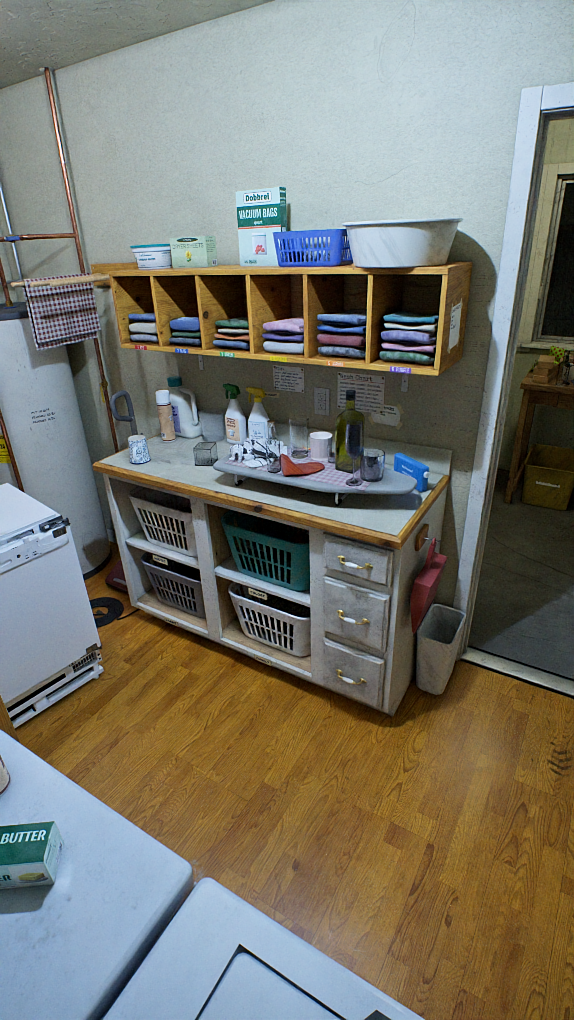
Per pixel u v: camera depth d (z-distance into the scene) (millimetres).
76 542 2938
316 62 1651
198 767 1932
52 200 2487
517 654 2373
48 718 2159
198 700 2219
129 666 2413
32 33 1770
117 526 2428
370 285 1585
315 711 2142
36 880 740
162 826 1736
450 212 1638
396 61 1538
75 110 2204
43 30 1753
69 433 2737
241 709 2167
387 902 1503
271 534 2286
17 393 2485
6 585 1862
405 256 1470
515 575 2913
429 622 2268
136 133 2099
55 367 2583
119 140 2154
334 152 1741
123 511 2454
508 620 2583
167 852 788
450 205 1629
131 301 2227
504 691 2187
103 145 2205
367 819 1730
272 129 1814
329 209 1830
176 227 2189
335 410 2159
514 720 2054
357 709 2141
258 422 2266
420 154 1612
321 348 1800
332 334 1764
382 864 1600
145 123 2059
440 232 1448
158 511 2283
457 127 1531
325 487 1752
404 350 1645
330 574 1855
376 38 1538
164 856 782
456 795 1789
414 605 1813
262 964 655
